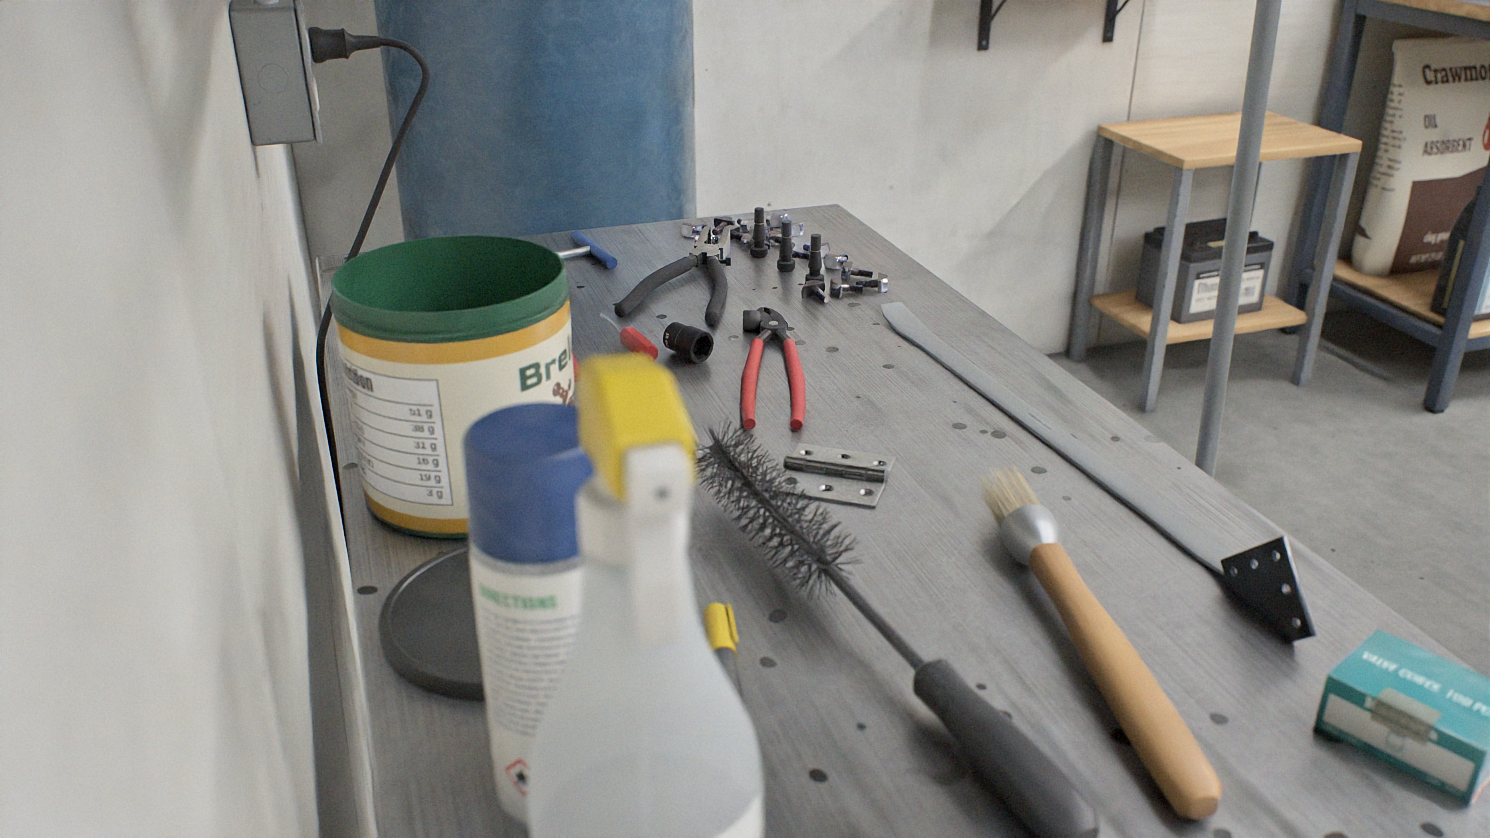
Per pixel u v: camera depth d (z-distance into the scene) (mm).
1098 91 2939
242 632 450
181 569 337
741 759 438
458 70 1873
